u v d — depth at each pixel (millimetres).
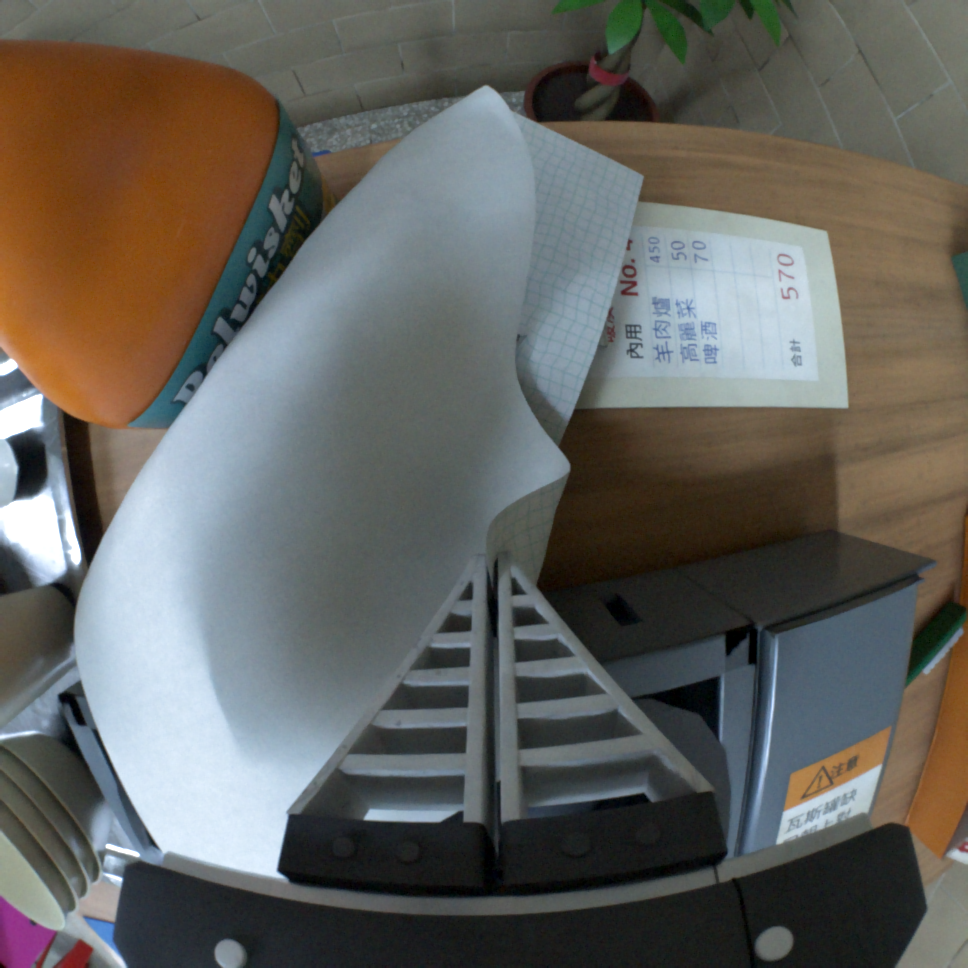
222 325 117
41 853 129
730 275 206
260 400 110
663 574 199
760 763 136
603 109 666
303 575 118
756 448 216
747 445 215
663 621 153
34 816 139
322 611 121
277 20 529
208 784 111
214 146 83
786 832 136
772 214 206
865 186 205
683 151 201
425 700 106
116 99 53
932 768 233
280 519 115
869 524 222
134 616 111
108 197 65
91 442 204
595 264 187
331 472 123
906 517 223
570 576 217
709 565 198
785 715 132
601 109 669
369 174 132
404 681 103
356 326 120
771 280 207
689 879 61
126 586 112
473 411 166
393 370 132
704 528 218
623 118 717
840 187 205
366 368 125
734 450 215
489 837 76
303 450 117
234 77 83
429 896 65
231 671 108
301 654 116
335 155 196
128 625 112
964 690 215
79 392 87
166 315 94
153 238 81
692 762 137
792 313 208
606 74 566
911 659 220
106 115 53
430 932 51
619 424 212
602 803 151
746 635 134
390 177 127
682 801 69
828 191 205
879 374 215
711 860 61
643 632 148
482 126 135
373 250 119
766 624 134
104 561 121
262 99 93
